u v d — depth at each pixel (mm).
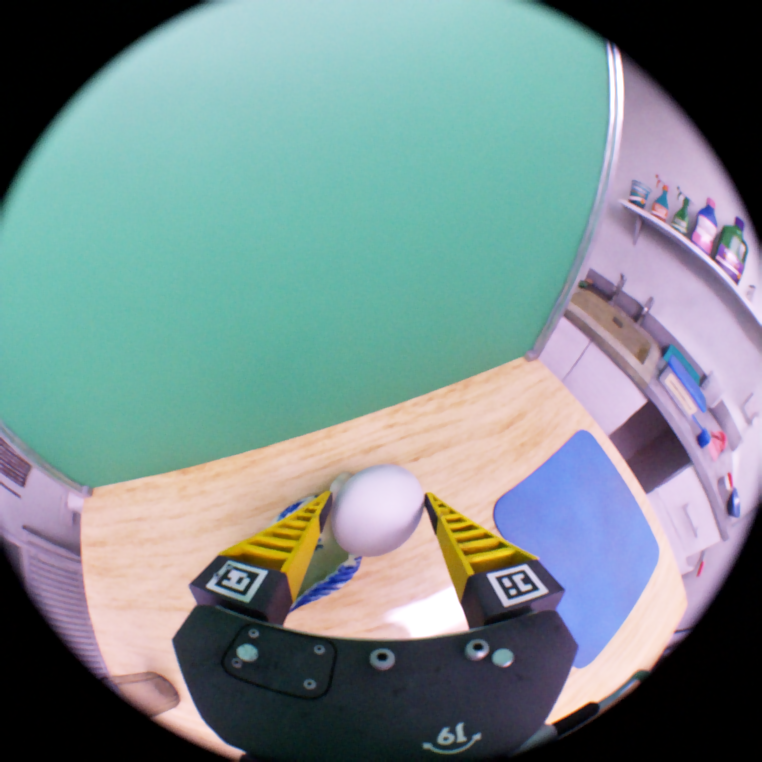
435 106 97
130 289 107
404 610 172
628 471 249
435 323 266
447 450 310
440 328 276
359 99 85
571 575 164
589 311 863
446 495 267
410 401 367
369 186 136
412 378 328
